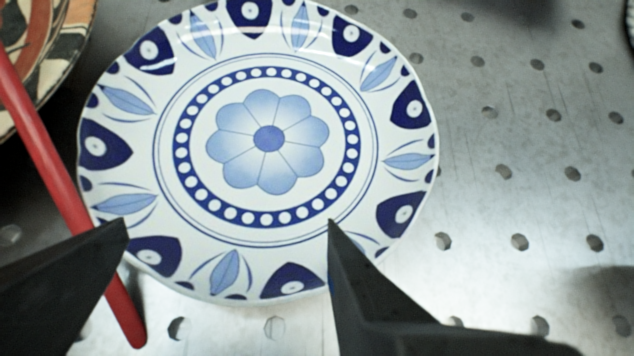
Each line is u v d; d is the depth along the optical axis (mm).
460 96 273
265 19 255
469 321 205
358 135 235
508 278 218
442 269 216
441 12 310
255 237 202
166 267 178
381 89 246
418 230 225
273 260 194
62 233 207
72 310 101
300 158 225
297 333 195
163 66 237
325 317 200
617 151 264
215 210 206
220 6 246
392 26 298
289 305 201
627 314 215
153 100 230
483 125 263
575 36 311
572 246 230
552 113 280
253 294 174
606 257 228
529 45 302
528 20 316
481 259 221
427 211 231
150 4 285
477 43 298
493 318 207
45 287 92
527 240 230
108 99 214
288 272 188
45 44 210
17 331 86
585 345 205
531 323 219
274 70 252
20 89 161
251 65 252
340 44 256
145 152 216
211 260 190
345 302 88
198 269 184
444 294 210
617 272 225
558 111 275
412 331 55
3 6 219
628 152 264
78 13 196
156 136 222
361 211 212
